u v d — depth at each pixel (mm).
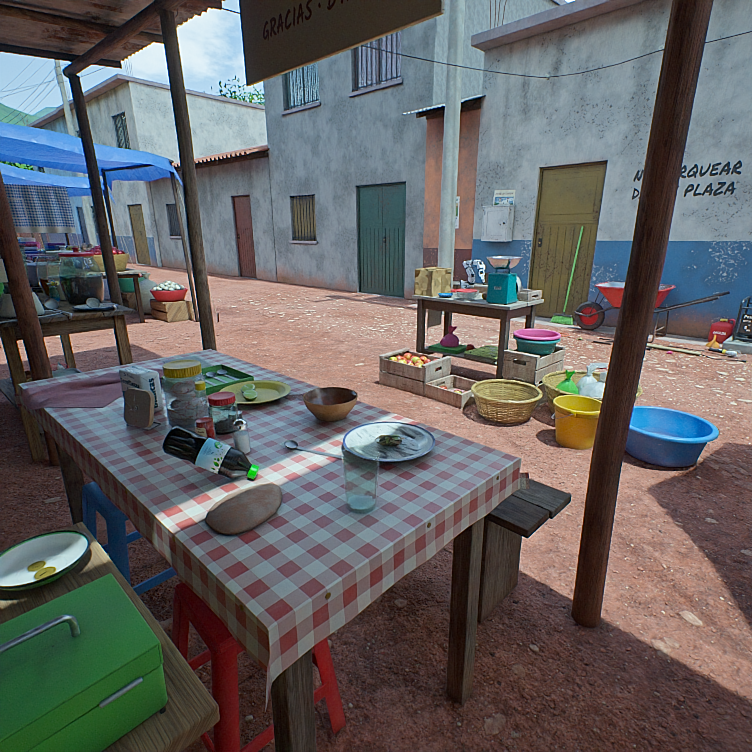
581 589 1563
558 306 6829
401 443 1203
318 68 9186
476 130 7046
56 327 2644
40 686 485
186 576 850
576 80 5993
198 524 884
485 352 3929
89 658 513
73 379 1731
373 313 7379
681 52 1099
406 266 8727
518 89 6503
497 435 3030
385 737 1251
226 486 1013
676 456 2575
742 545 2003
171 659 614
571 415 2744
